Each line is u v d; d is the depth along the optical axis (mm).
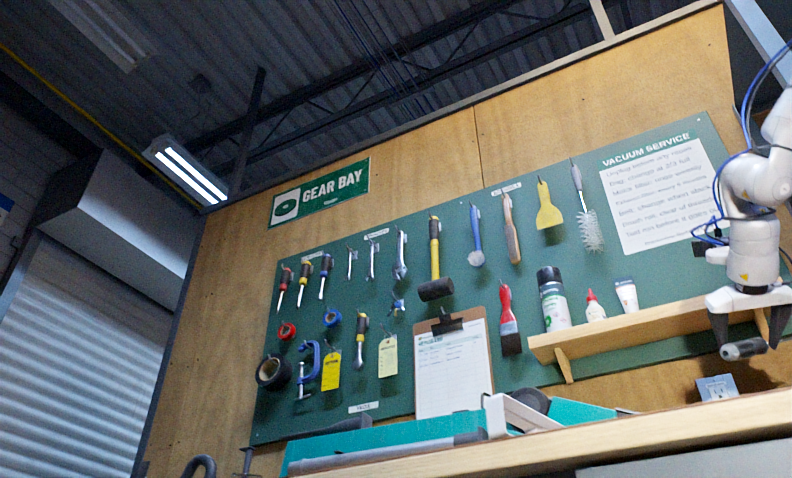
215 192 3464
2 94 3360
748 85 1587
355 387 1762
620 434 733
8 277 3056
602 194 1719
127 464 3342
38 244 3245
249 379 2028
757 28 1225
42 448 2953
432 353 1652
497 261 1768
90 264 3549
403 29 3363
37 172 3466
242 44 3402
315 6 3235
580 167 1815
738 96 1616
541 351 1446
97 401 3311
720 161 1591
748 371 1290
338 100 3760
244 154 3067
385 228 2092
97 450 3216
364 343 1841
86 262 3528
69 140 3634
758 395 687
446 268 1850
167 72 3596
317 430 1361
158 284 3691
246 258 2432
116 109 3776
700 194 1564
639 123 1825
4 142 3339
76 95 3706
